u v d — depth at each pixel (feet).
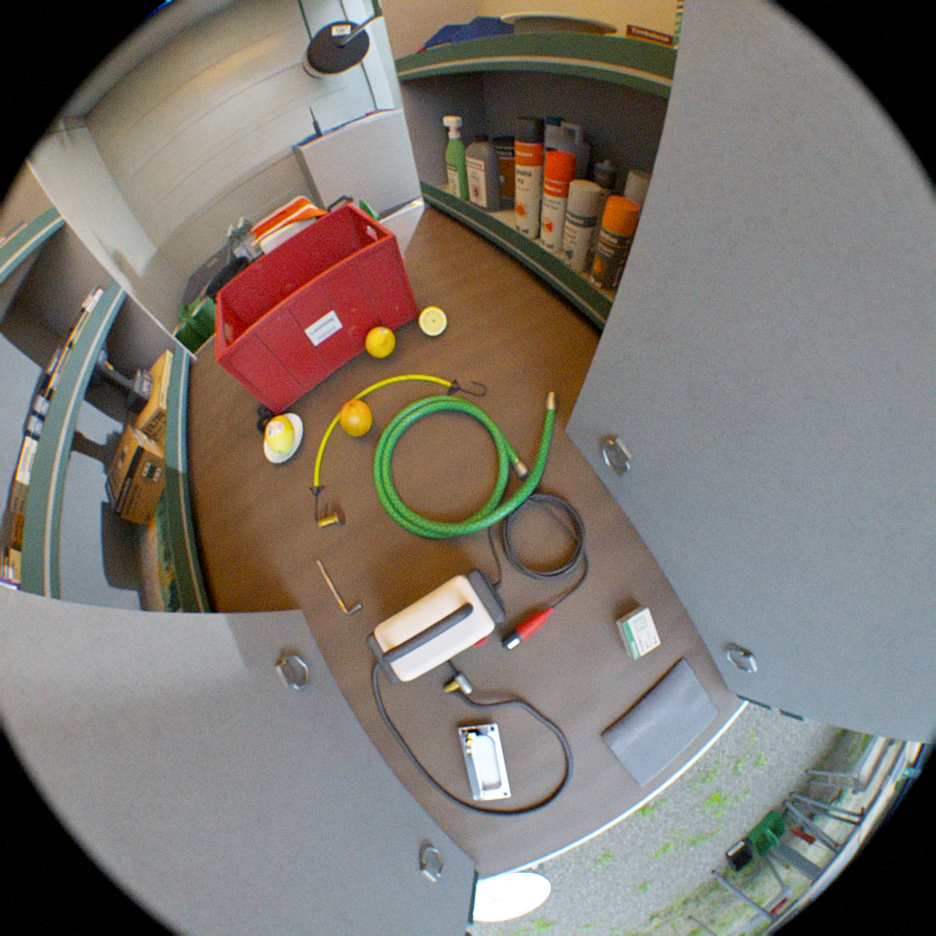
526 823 0.966
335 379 2.014
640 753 1.043
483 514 1.551
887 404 0.170
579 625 1.368
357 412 1.642
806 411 0.392
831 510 0.380
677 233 0.483
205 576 1.600
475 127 2.113
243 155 2.877
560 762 1.108
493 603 1.119
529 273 2.218
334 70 1.755
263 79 1.672
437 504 1.647
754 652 0.812
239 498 1.778
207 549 1.669
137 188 1.606
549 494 1.548
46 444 0.427
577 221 1.492
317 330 1.672
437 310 1.952
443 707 1.281
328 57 1.489
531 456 1.690
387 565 1.558
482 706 1.211
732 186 0.283
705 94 0.166
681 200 0.412
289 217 2.918
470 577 1.162
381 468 1.699
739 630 0.895
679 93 0.205
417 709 1.283
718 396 0.648
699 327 0.595
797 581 0.536
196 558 1.496
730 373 0.573
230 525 1.716
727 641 1.005
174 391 1.885
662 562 1.367
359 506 1.682
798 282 0.280
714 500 0.837
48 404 0.478
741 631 0.882
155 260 2.911
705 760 2.521
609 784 1.008
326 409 1.933
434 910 0.396
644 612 1.261
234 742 0.549
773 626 0.675
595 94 1.076
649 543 1.417
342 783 0.814
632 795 0.947
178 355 2.072
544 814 0.981
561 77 1.107
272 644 1.094
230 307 1.732
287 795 0.551
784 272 0.299
